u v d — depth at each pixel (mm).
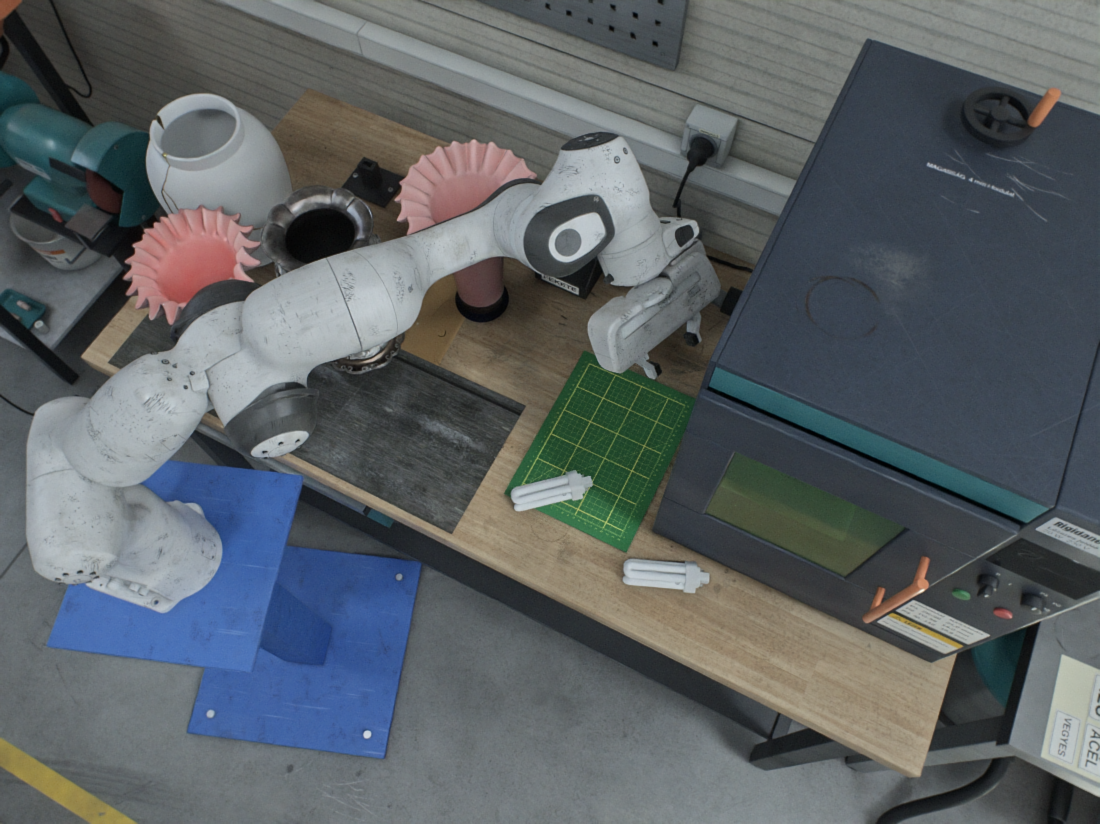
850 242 883
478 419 1416
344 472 1377
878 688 1233
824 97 1274
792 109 1321
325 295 885
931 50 1135
